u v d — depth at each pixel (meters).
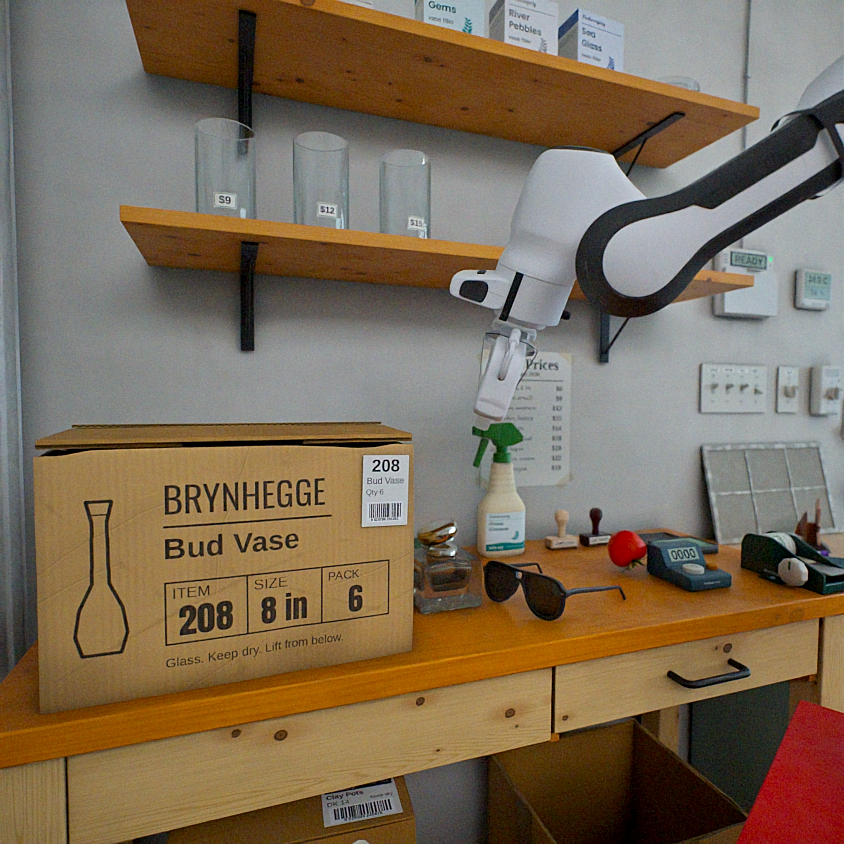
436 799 1.118
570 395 1.177
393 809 0.716
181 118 0.899
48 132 0.839
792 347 1.395
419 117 1.000
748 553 0.947
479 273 0.620
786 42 1.337
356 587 0.603
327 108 0.977
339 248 0.776
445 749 0.648
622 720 1.269
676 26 1.224
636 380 1.235
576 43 0.934
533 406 1.147
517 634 0.682
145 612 0.529
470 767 1.141
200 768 0.556
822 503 1.400
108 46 0.859
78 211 0.857
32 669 0.588
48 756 0.488
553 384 1.161
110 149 0.867
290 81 0.889
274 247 0.773
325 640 0.596
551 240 0.562
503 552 1.017
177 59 0.833
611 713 0.728
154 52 0.816
